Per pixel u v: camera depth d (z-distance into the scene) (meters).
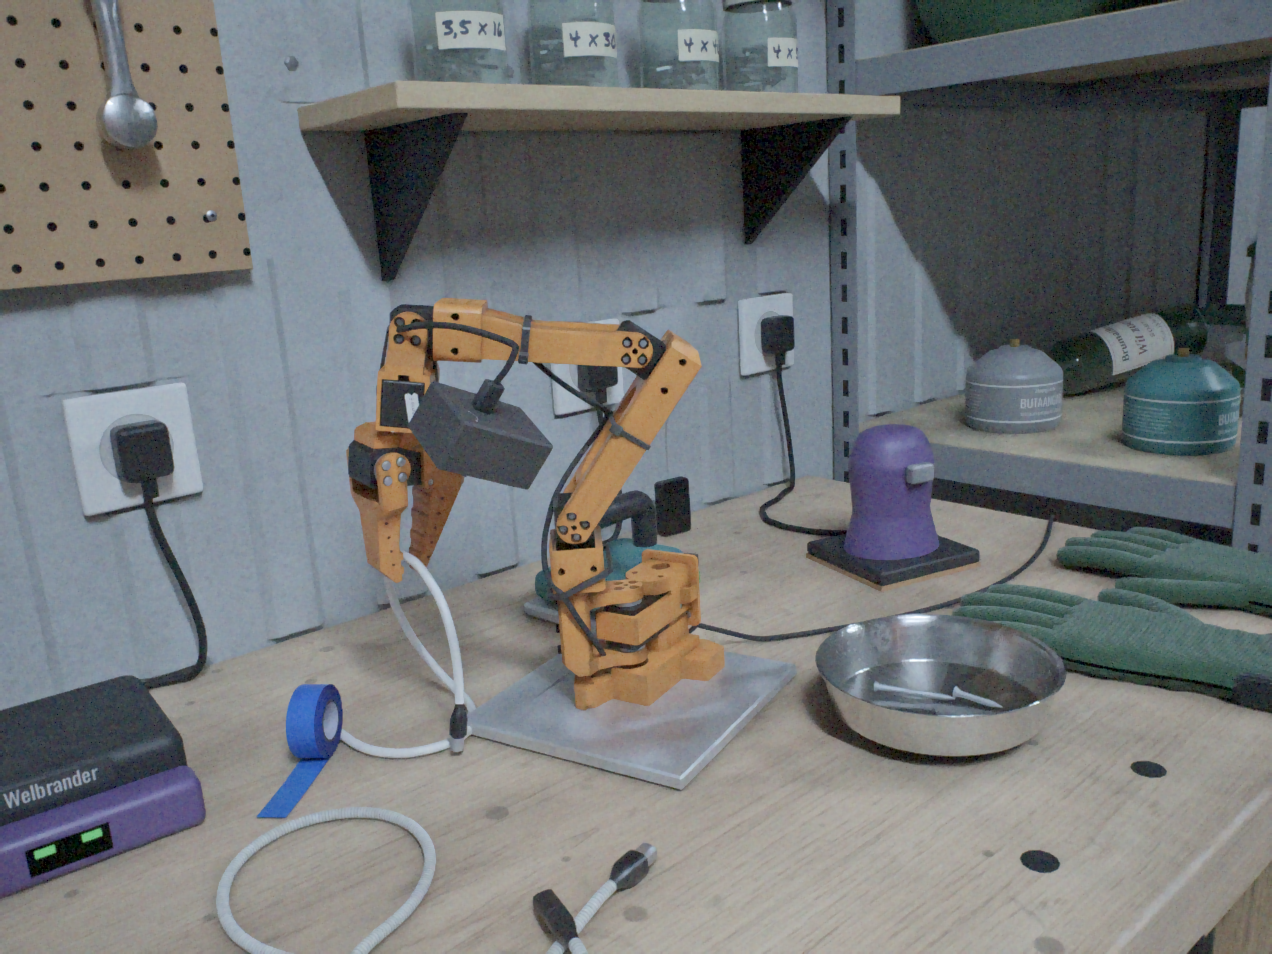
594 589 0.666
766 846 0.549
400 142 0.810
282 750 0.683
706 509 1.161
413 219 0.828
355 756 0.669
